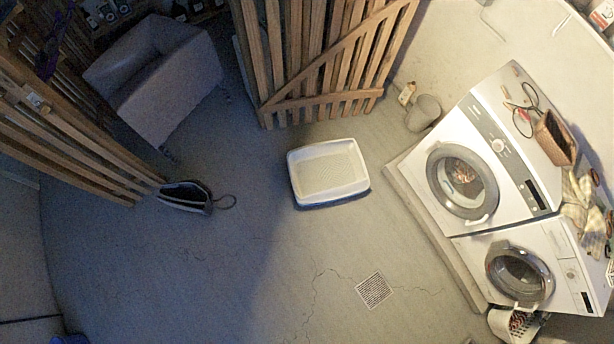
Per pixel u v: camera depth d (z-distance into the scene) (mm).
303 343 1163
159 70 993
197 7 1980
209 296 1251
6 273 739
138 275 1260
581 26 430
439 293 1267
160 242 1358
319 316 1231
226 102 1772
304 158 1541
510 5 688
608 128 485
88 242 1305
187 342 1121
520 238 750
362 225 1445
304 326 1205
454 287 1276
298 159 1534
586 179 512
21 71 373
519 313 1010
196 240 1379
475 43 1010
